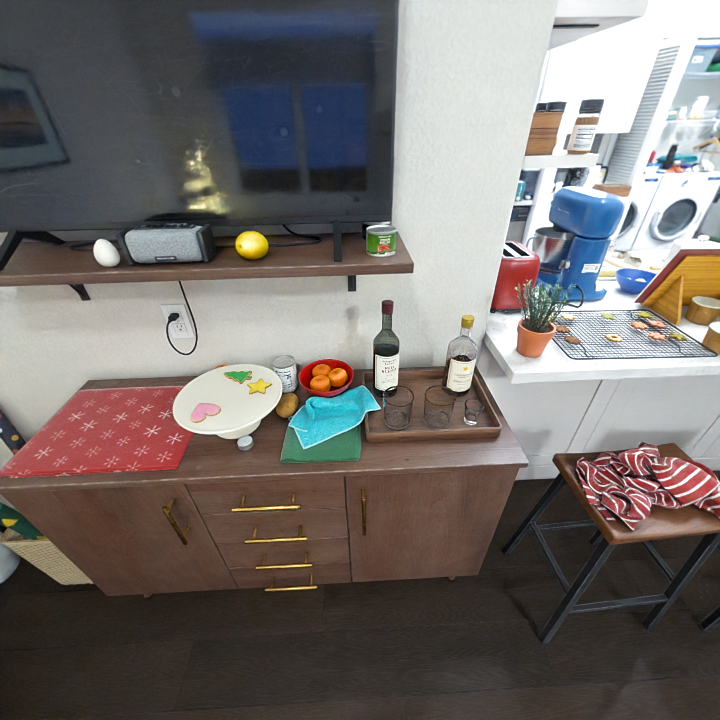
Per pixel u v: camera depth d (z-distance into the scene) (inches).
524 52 28.75
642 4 30.30
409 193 34.59
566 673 44.26
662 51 110.73
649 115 117.10
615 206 44.44
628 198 118.01
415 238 37.18
